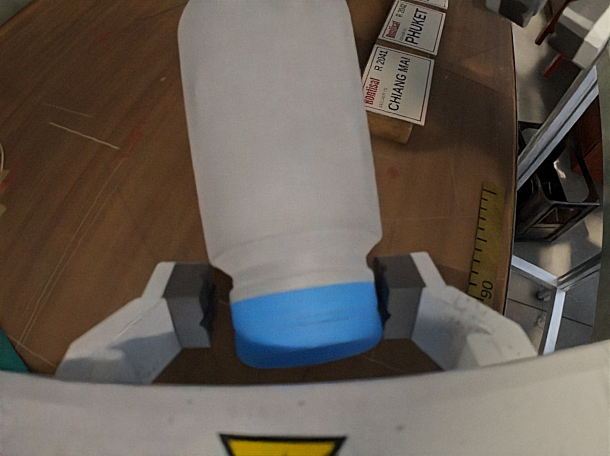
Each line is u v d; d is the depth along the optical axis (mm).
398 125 301
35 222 278
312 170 79
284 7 87
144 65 370
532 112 1588
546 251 1245
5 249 265
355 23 405
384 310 92
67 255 265
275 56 83
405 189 296
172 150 313
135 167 304
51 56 391
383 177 301
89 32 411
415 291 85
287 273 78
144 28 406
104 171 302
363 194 85
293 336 74
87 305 246
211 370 230
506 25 428
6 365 214
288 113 80
